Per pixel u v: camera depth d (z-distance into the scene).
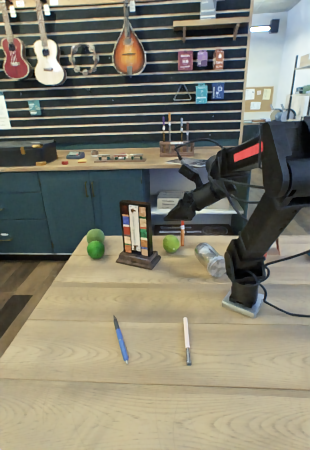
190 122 2.335
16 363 0.525
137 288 0.733
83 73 2.164
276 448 0.383
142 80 2.218
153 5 2.016
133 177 2.041
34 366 0.518
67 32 2.131
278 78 5.856
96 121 2.367
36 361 0.528
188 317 0.626
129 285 0.746
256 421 0.415
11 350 0.554
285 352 0.528
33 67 2.231
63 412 0.437
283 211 0.446
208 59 2.132
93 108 2.327
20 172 2.082
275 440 0.392
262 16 5.451
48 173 2.071
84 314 0.646
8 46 2.093
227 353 0.530
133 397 0.456
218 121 2.317
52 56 2.097
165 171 2.497
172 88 2.227
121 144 2.450
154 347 0.550
